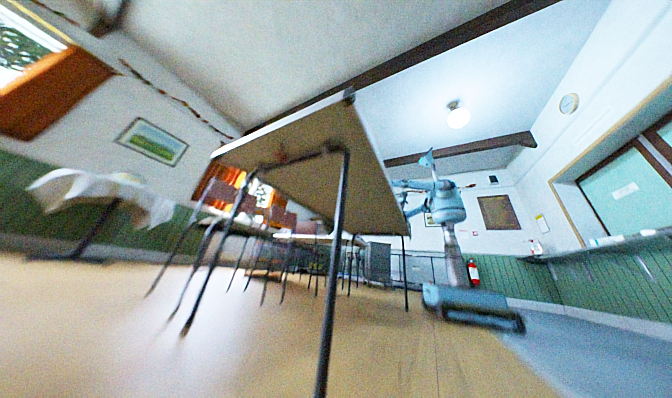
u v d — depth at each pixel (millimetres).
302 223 2265
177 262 2500
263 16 1950
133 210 2030
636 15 1348
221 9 1936
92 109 1981
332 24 1939
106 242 1960
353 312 1106
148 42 2355
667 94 1270
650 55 1303
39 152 1658
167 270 1730
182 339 501
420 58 1974
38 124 1623
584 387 512
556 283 2642
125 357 387
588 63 1781
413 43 2001
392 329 865
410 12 1765
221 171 3200
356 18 1865
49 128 1721
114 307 649
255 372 404
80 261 1413
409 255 3725
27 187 1581
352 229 1923
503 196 3534
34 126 1602
